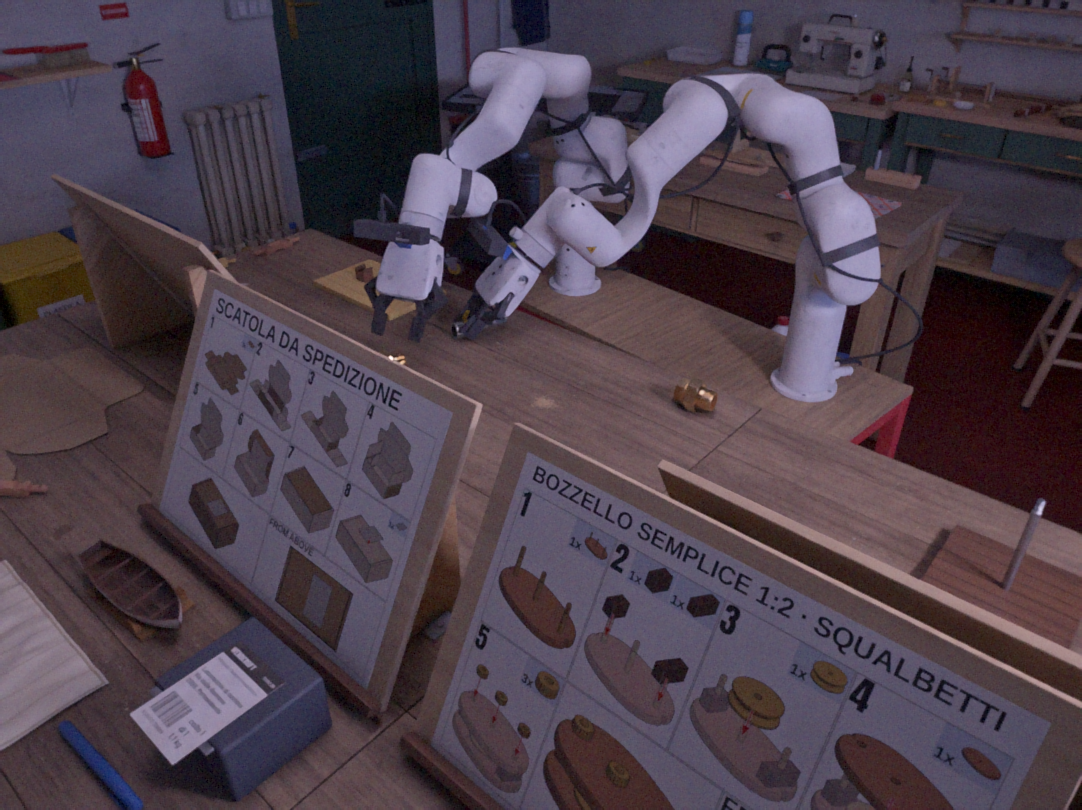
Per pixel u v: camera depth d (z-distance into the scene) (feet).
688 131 4.206
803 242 4.849
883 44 10.751
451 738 2.495
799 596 1.903
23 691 2.791
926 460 8.280
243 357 3.176
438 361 4.704
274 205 11.907
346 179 12.960
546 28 14.632
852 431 4.856
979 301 11.384
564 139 5.689
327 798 2.473
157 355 4.763
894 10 11.223
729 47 12.992
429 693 2.556
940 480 3.778
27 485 3.667
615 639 2.180
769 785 1.926
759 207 7.100
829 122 4.234
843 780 1.829
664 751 2.085
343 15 11.891
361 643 2.737
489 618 2.428
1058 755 1.599
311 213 12.690
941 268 12.214
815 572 1.892
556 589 2.295
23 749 2.607
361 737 2.650
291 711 2.492
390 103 13.161
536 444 2.356
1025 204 11.130
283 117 11.741
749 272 12.206
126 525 3.515
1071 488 7.898
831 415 5.000
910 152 11.840
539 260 4.740
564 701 2.265
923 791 1.734
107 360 4.694
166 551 3.380
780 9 12.229
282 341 3.041
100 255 4.553
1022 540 2.988
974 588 3.123
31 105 9.293
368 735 2.656
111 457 3.926
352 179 13.048
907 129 10.238
